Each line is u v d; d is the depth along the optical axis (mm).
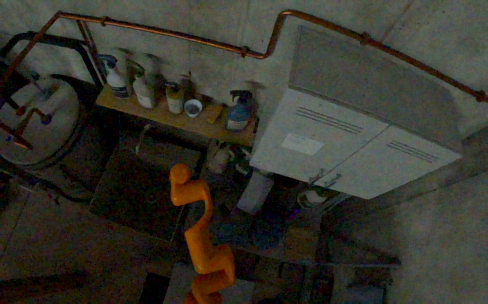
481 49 549
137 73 955
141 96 1067
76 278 1769
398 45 648
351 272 1478
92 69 1101
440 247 862
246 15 725
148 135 1771
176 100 1048
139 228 1673
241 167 1455
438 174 996
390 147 684
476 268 679
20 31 995
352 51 690
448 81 654
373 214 1462
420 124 618
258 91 1046
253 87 1031
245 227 1380
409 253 1034
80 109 1218
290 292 2117
